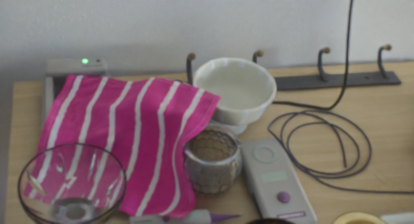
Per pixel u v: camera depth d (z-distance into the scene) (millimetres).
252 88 926
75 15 919
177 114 806
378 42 1083
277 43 1037
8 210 761
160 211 770
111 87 875
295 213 769
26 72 973
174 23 966
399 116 975
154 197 793
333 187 840
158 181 813
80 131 814
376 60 1113
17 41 930
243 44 1024
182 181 782
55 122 814
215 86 928
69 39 947
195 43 1002
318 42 1054
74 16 920
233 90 931
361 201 829
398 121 965
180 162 772
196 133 783
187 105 826
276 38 1029
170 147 811
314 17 1014
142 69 1017
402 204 832
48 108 832
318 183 847
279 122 936
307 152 892
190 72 985
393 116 973
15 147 844
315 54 1072
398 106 994
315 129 932
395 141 929
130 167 827
